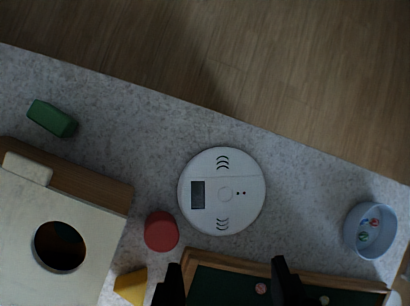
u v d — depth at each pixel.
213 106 1.154
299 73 1.216
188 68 1.125
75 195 0.206
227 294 0.343
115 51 1.067
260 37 1.172
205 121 0.340
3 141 0.259
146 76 1.096
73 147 0.313
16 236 0.188
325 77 1.242
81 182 0.248
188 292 0.333
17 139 0.297
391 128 1.336
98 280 0.202
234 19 1.146
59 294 0.196
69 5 1.017
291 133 1.225
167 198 0.338
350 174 0.384
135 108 0.324
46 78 0.302
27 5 0.982
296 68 1.212
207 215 0.321
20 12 0.979
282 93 1.206
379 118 1.317
